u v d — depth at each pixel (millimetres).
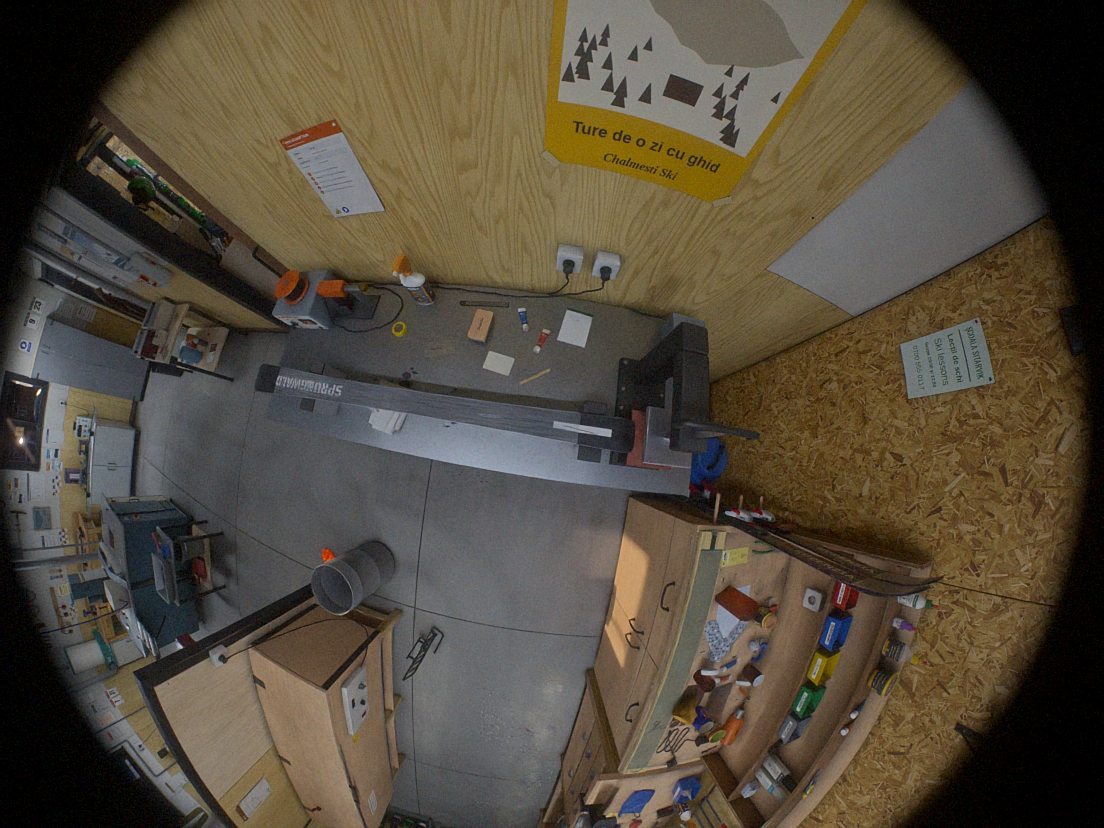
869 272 451
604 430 725
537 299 948
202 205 387
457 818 1046
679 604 798
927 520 318
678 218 522
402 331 895
